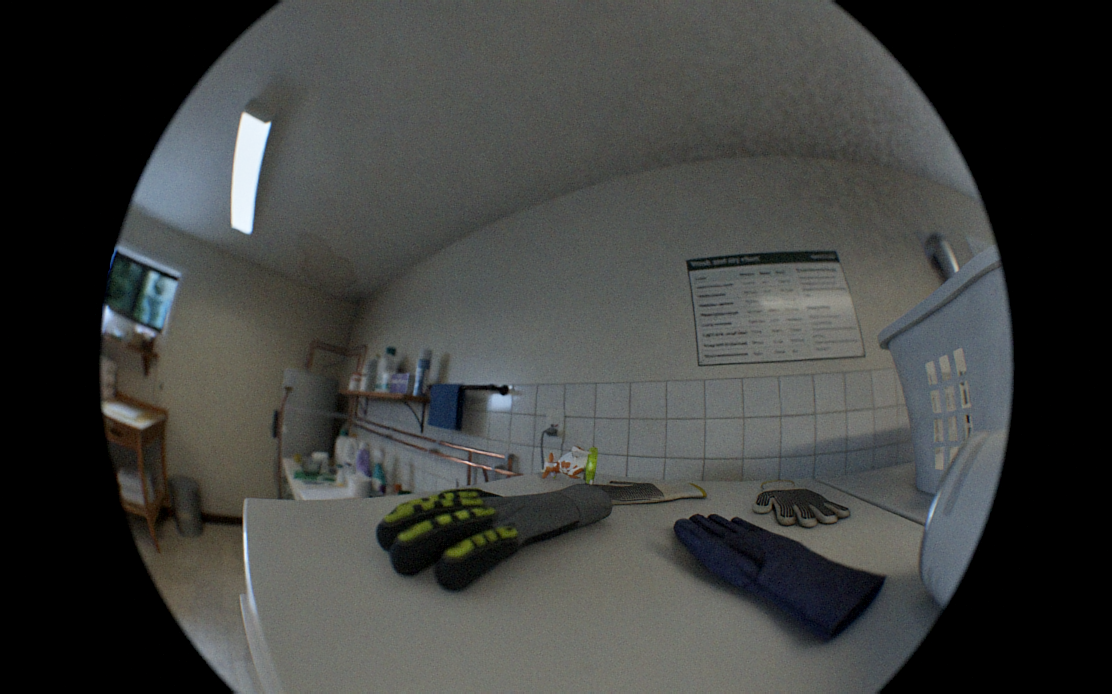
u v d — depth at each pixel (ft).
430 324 4.524
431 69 1.465
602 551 0.724
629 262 2.815
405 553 0.448
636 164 2.875
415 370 4.461
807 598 0.221
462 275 4.361
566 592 0.493
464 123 2.300
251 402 4.286
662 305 2.528
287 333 5.463
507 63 1.548
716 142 2.205
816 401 1.601
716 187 2.423
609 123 2.302
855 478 0.940
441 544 0.518
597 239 3.103
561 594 0.484
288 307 5.443
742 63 1.039
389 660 0.187
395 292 5.825
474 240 4.470
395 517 0.546
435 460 3.698
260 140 1.169
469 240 4.562
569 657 0.276
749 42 0.747
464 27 1.031
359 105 1.625
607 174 3.126
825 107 0.944
